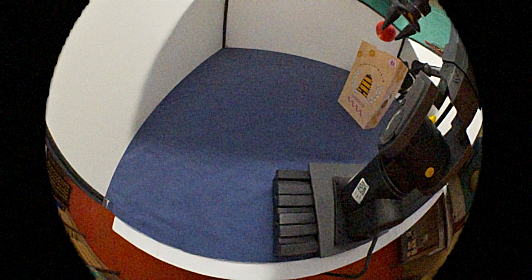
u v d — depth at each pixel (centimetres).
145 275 34.5
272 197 20.4
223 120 31.0
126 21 10.2
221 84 43.2
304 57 91.3
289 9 65.9
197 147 24.9
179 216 15.7
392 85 25.3
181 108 32.4
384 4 71.9
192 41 43.2
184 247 12.7
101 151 12.8
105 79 11.5
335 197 16.0
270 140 28.7
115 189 14.2
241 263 13.0
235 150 25.8
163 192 17.5
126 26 11.0
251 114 33.8
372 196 10.6
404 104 7.6
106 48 8.7
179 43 34.9
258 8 66.2
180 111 31.5
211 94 38.3
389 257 56.8
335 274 12.3
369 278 47.2
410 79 28.3
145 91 25.6
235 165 23.6
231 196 19.6
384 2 69.2
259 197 20.2
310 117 36.4
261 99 39.2
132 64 18.2
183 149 24.0
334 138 31.9
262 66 60.3
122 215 11.9
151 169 19.6
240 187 20.9
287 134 30.6
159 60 27.9
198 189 19.4
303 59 85.3
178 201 17.3
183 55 40.2
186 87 40.2
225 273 11.6
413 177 6.8
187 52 42.3
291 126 32.6
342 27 69.8
